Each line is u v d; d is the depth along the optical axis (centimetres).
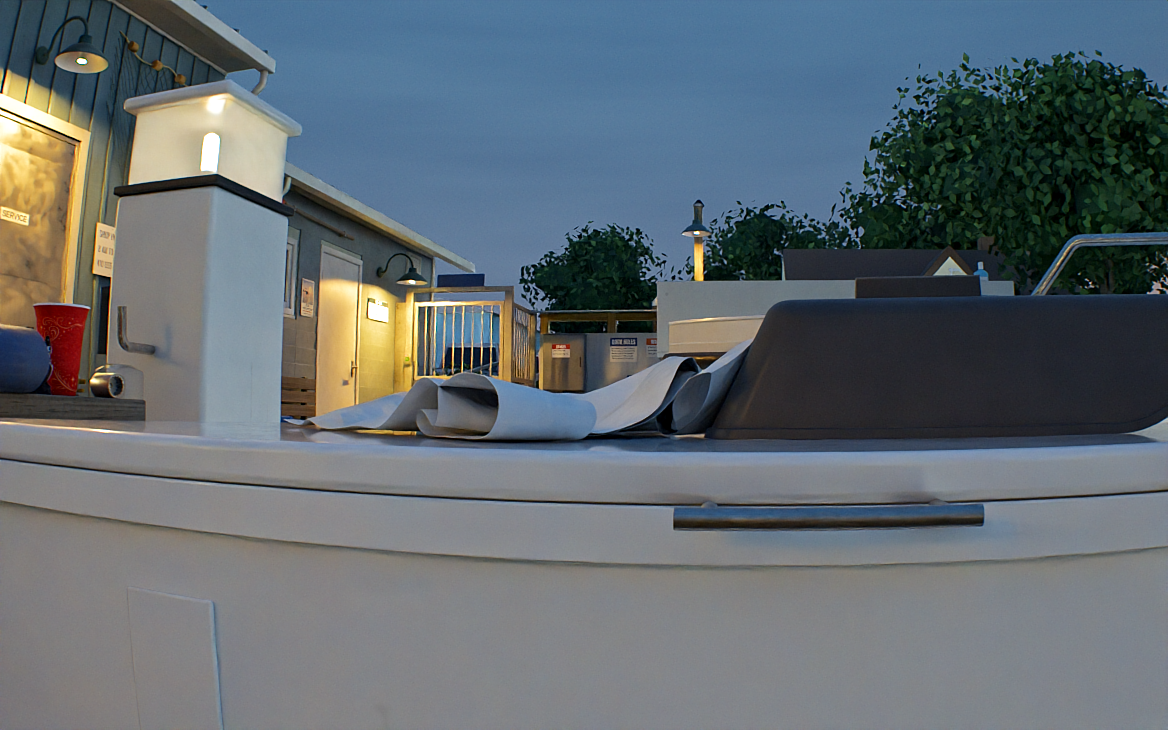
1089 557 34.3
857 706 35.7
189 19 487.5
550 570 38.5
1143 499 33.0
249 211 141.7
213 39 522.1
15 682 43.8
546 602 38.5
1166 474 32.9
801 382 57.2
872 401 55.4
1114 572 34.0
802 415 56.7
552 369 984.6
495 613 38.8
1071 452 34.0
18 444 43.3
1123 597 33.8
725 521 32.8
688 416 63.2
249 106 139.5
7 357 76.9
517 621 38.6
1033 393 52.0
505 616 38.7
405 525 38.7
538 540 37.6
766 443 48.8
